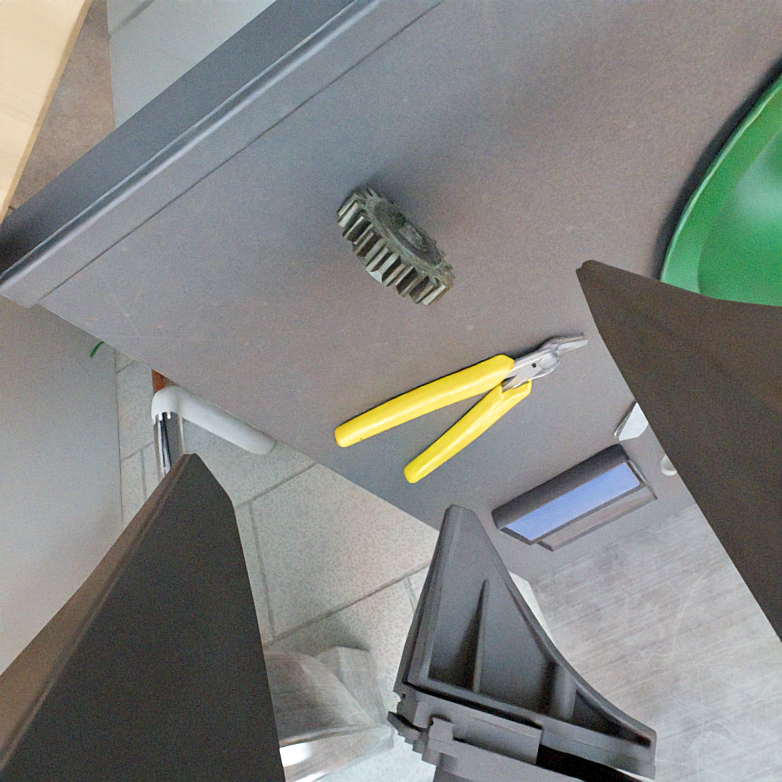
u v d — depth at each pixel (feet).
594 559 2.110
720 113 0.743
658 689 1.872
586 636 2.023
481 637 0.833
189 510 0.303
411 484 1.284
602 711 0.820
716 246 0.889
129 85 1.003
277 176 0.630
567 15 0.589
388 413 0.993
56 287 0.633
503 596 0.889
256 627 0.314
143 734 0.225
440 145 0.660
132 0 1.163
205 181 0.611
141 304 0.706
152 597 0.256
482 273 0.839
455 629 0.860
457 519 0.927
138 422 3.640
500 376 0.989
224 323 0.768
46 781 0.186
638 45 0.637
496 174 0.713
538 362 1.012
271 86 0.538
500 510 1.520
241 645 0.297
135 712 0.226
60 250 0.600
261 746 0.282
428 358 0.955
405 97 0.605
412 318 0.869
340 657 2.168
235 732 0.270
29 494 2.896
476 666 0.805
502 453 1.299
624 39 0.627
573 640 2.036
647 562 2.030
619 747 0.780
